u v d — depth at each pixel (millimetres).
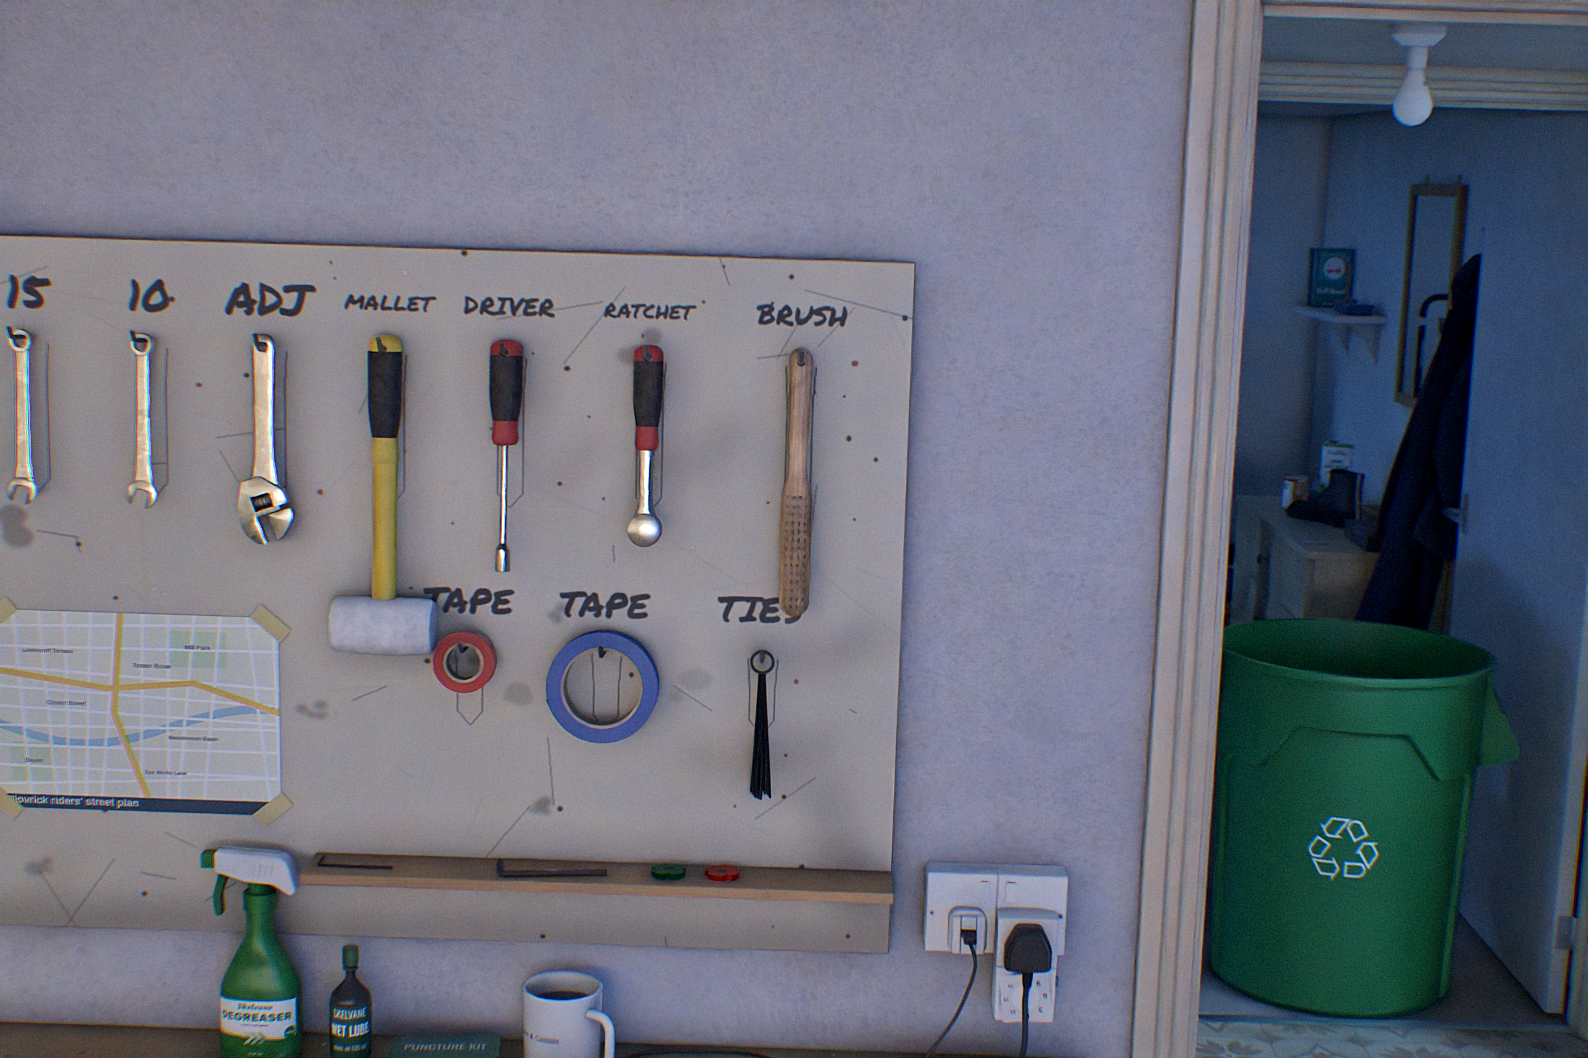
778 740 2168
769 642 2150
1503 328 5105
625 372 2105
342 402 2114
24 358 2077
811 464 2119
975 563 2166
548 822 2185
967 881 2185
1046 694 2189
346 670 2161
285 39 2086
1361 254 7000
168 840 2194
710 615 2146
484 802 2183
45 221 2119
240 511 2090
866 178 2102
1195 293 2101
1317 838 4568
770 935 2203
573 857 2191
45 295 2099
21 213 2118
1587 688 4543
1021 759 2201
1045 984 2159
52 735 2175
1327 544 5873
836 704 2160
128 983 2255
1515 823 4906
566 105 2093
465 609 2148
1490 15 2107
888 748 2168
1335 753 4522
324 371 2109
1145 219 2105
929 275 2117
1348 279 6878
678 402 2110
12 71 2094
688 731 2167
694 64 2085
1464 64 4126
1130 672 2184
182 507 2134
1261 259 7557
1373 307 6712
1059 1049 2255
